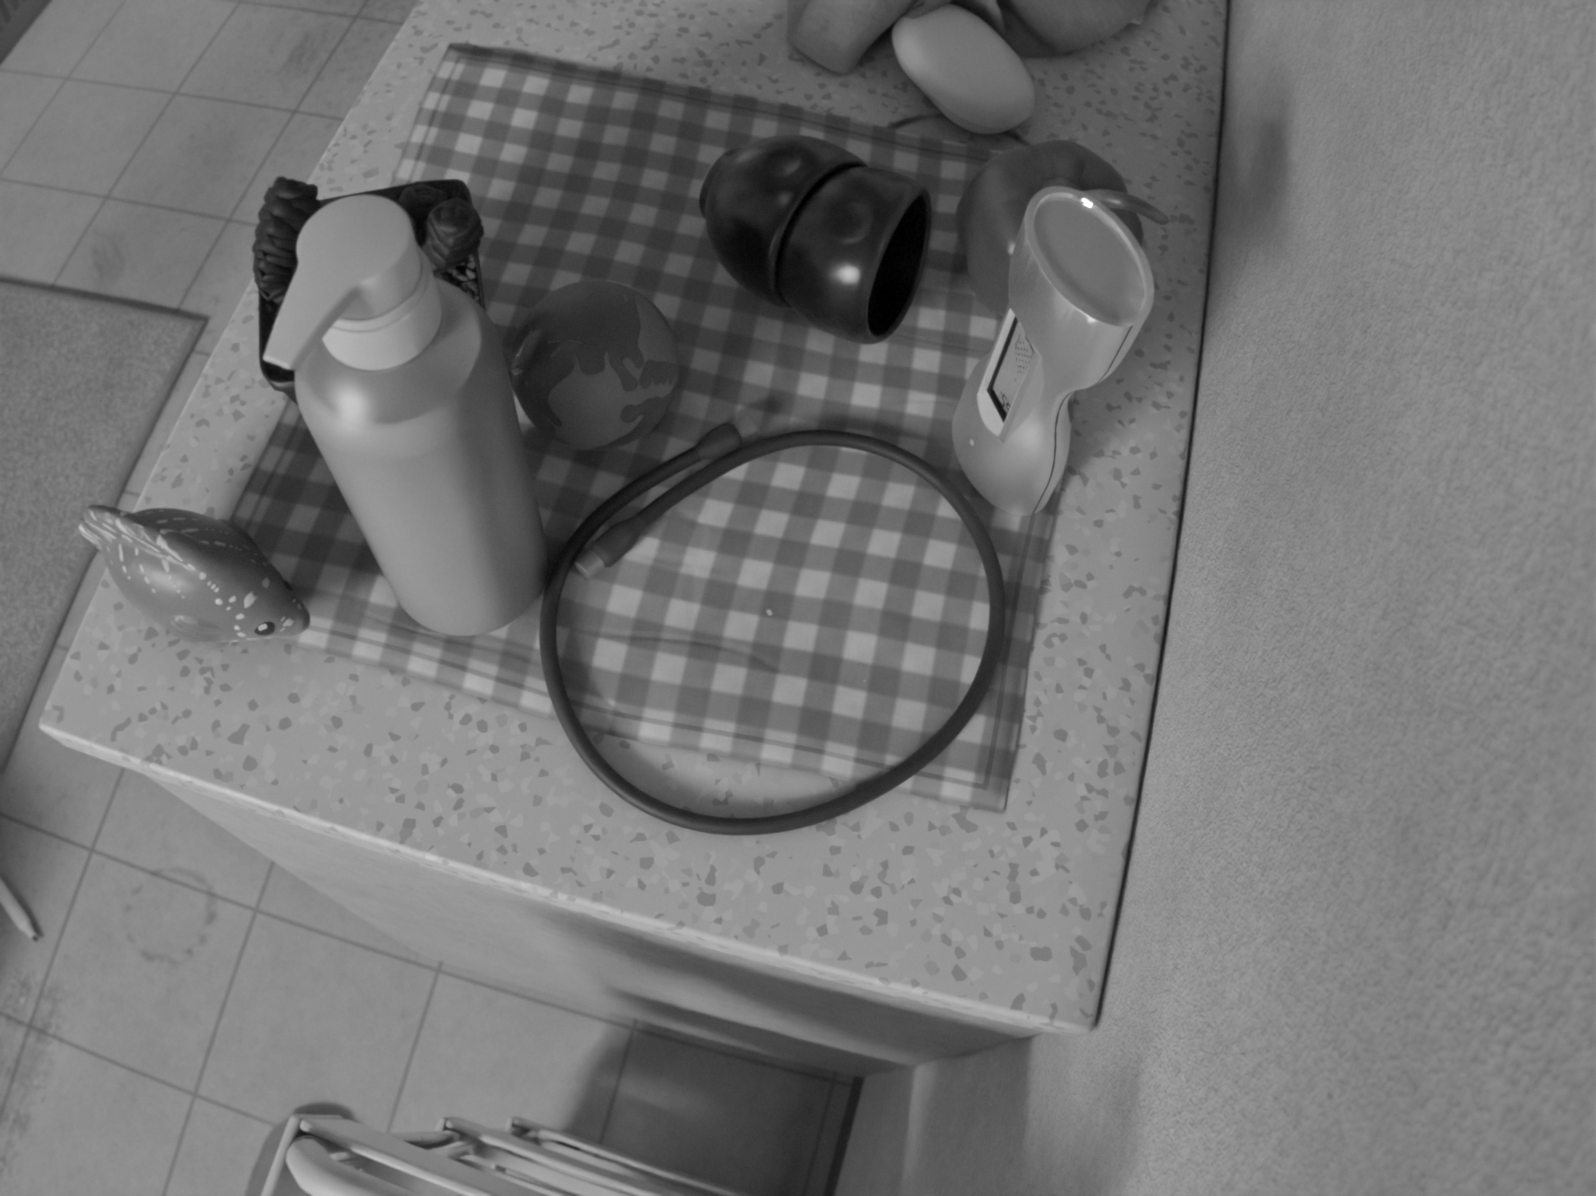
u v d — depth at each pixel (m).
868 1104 1.063
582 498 0.543
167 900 1.226
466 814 0.489
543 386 0.500
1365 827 0.298
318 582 0.519
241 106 1.629
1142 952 0.451
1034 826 0.503
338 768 0.492
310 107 1.632
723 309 0.584
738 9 0.664
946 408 0.571
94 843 1.241
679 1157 1.173
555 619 0.514
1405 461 0.329
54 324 1.468
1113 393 0.583
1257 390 0.492
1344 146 0.437
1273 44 0.578
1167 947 0.425
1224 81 0.681
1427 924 0.252
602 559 0.521
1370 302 0.381
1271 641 0.406
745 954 0.489
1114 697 0.526
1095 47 0.673
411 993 1.213
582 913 0.549
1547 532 0.243
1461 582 0.279
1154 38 0.681
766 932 0.480
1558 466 0.243
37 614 1.322
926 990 0.476
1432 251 0.336
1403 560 0.316
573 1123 1.178
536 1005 1.219
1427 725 0.279
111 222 1.542
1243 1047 0.332
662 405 0.519
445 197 0.500
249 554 0.468
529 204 0.600
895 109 0.642
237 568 0.460
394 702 0.504
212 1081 1.161
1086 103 0.655
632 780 0.499
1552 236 0.262
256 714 0.497
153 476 0.534
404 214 0.326
